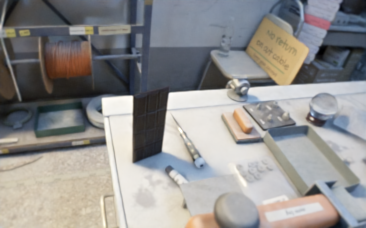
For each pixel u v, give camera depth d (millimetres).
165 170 507
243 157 574
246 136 608
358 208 378
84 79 1766
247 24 1885
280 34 1612
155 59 1844
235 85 730
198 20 1747
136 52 1508
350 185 499
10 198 1229
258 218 250
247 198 265
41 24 1440
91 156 1532
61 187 1330
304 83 2155
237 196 263
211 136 618
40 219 1169
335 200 359
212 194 412
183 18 1704
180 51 1865
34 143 1420
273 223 294
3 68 1241
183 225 426
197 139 603
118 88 1904
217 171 532
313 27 1539
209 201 400
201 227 263
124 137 577
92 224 1193
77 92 1814
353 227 326
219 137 618
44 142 1438
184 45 1842
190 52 1896
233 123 642
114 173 492
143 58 1293
